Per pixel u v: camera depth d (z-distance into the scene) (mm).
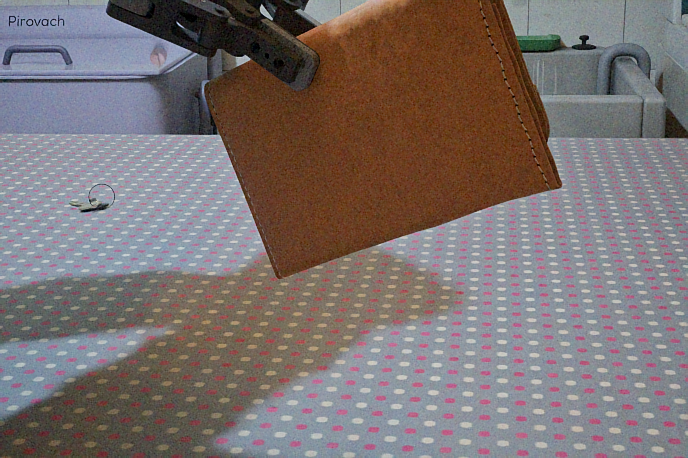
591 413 807
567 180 1411
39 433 794
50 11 2447
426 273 1095
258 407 826
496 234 1208
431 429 788
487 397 835
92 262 1146
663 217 1254
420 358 904
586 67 2411
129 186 1425
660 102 1893
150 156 1576
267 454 759
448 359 901
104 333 966
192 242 1202
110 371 892
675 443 762
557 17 2455
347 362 899
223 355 917
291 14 625
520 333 949
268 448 767
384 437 779
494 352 912
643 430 781
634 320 971
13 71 2045
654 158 1509
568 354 906
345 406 825
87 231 1247
